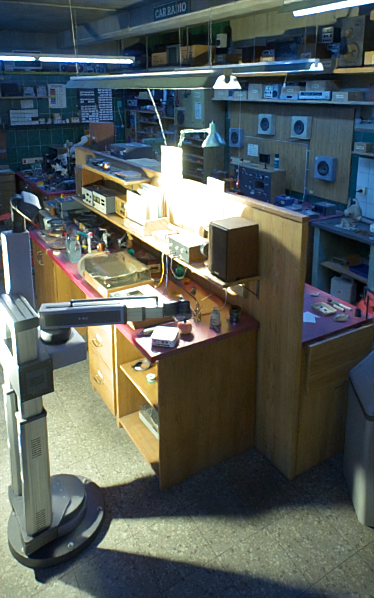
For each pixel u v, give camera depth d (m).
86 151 5.087
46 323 2.288
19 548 2.376
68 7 5.462
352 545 2.436
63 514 2.409
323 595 2.232
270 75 5.471
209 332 2.736
